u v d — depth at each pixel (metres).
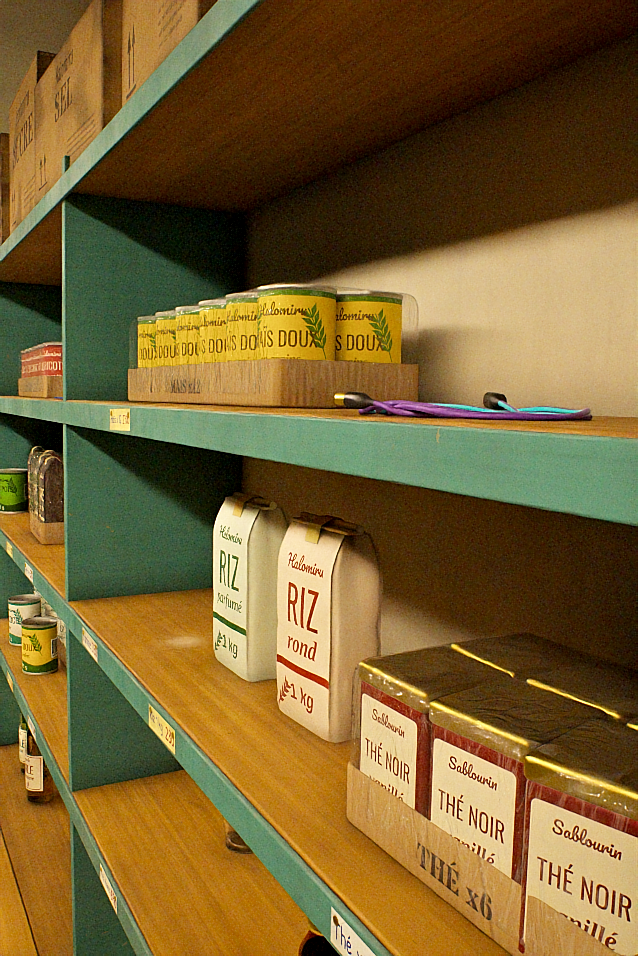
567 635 0.727
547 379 0.739
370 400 0.487
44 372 1.723
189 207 1.270
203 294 1.295
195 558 1.330
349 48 0.678
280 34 0.653
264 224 1.255
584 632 0.709
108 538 1.260
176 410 0.750
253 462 1.317
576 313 0.706
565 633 0.729
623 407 0.664
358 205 1.013
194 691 0.873
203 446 0.690
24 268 1.921
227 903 0.995
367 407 0.509
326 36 0.655
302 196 1.143
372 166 0.982
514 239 0.771
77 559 1.241
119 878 1.041
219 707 0.830
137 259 1.240
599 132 0.676
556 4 0.591
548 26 0.628
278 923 0.958
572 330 0.710
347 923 0.498
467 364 0.838
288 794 0.650
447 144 0.854
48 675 1.793
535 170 0.743
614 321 0.670
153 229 1.247
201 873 1.057
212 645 1.036
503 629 0.802
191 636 1.073
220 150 0.971
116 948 1.328
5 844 1.782
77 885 1.287
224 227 1.300
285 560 0.806
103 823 1.176
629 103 0.647
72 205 1.188
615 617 0.678
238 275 1.319
